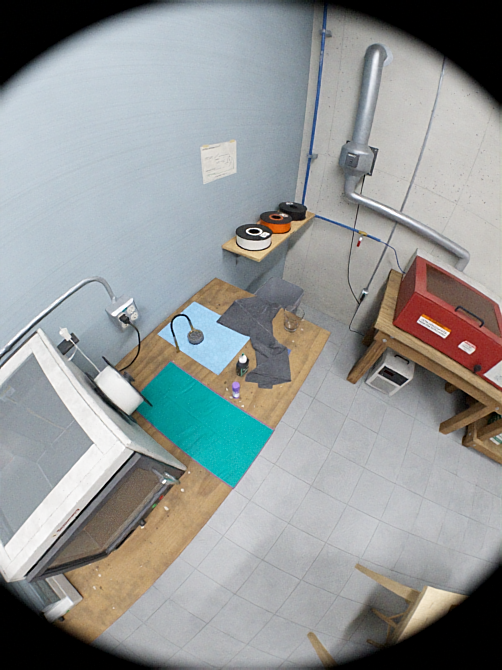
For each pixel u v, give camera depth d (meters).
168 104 0.511
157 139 0.574
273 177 1.260
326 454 1.488
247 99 0.727
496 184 0.689
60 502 0.244
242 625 0.743
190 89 0.522
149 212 0.729
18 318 0.491
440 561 0.837
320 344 1.015
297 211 1.370
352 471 1.396
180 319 1.094
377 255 1.578
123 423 0.444
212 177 0.875
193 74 0.483
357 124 0.906
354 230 1.492
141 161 0.583
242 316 1.103
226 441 0.758
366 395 1.765
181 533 0.559
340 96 0.909
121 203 0.618
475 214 0.901
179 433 0.770
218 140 0.772
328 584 0.906
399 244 1.405
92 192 0.517
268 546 1.108
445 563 0.812
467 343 0.910
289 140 1.164
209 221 1.025
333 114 1.028
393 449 1.467
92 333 0.770
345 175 1.189
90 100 0.335
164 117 0.536
